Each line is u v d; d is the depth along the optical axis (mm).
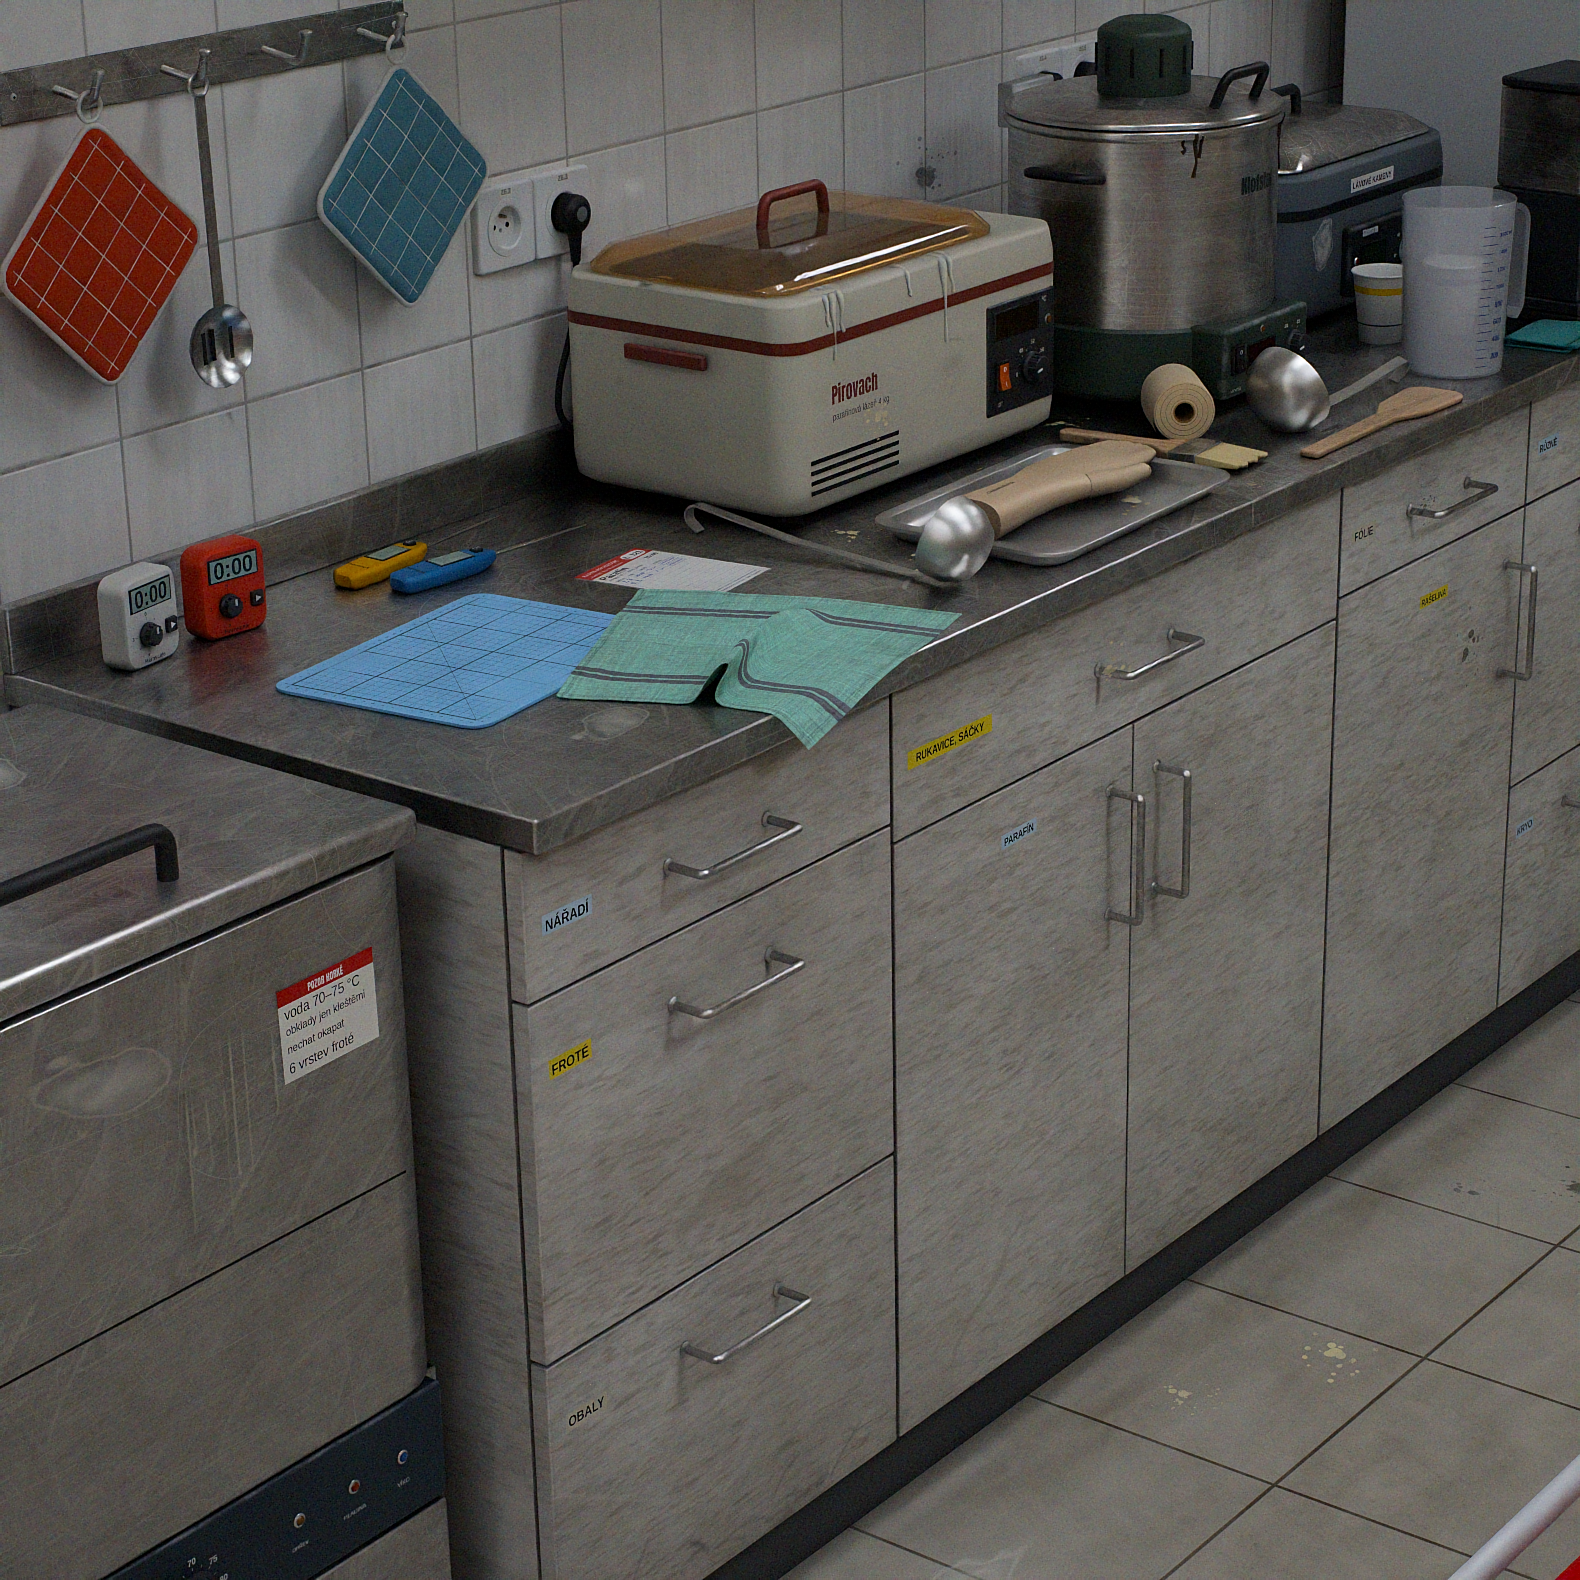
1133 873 3446
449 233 3289
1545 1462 3443
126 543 3121
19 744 2825
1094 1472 3443
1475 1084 4235
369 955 2665
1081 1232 3510
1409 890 3940
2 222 2938
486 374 3448
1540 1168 4026
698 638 3076
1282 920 3714
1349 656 3711
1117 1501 3393
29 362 2991
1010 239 3553
